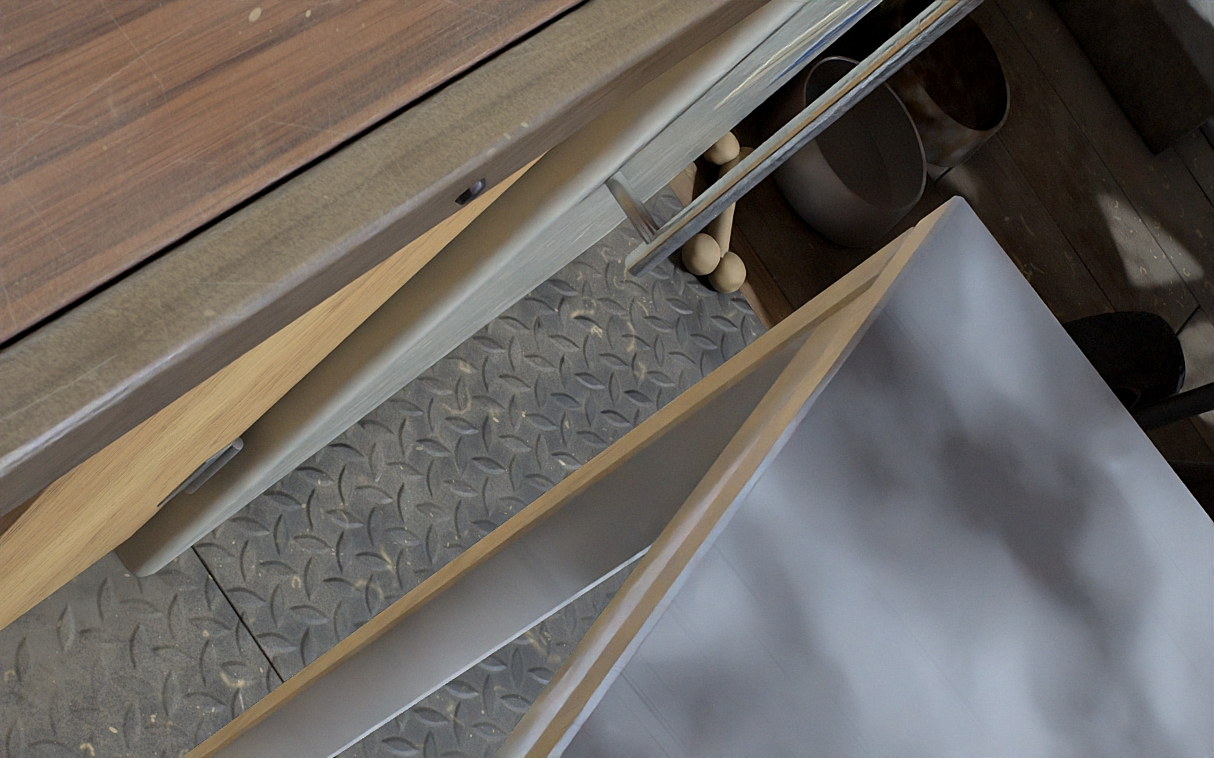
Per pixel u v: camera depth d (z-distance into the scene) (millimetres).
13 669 1258
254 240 327
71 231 307
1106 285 2151
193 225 321
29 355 295
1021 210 2112
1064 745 469
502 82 376
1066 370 528
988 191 2089
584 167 947
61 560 1038
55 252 304
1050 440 512
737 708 413
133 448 808
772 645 426
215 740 795
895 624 451
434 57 368
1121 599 504
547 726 401
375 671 705
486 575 653
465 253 1009
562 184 958
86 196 311
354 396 1112
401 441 1507
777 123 1886
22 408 291
